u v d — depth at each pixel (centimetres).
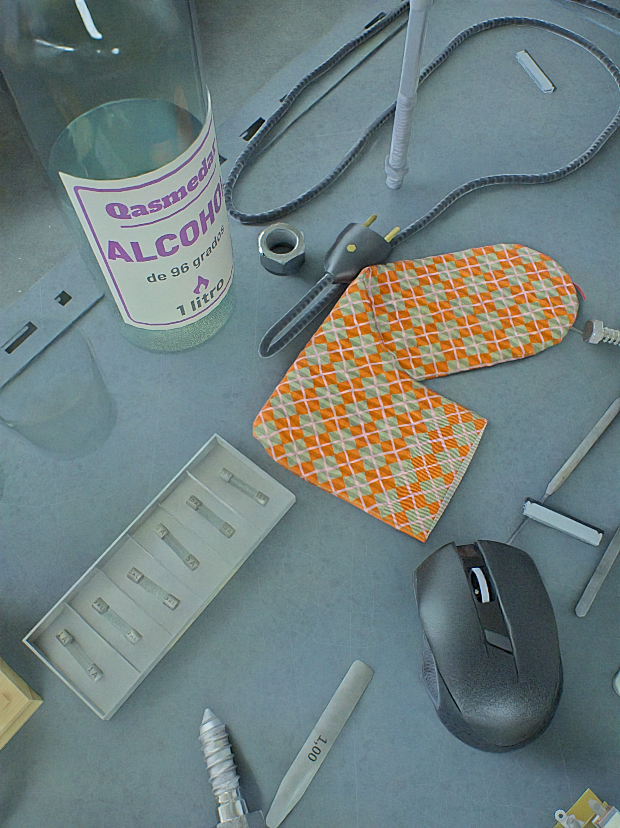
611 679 36.6
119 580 38.7
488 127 52.3
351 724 35.8
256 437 41.6
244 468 41.3
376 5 57.6
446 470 40.9
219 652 37.2
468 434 41.8
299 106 52.9
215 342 44.9
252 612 38.1
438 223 48.7
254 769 35.0
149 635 37.5
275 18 173.8
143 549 38.7
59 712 36.0
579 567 39.0
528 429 42.4
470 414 42.3
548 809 34.2
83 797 34.4
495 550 37.7
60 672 36.1
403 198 49.6
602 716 35.9
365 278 45.0
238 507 40.3
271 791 34.6
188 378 43.8
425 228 48.5
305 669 36.9
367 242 45.8
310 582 38.7
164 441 42.1
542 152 51.3
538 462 41.5
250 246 47.9
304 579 38.8
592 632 37.6
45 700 36.3
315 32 171.7
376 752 35.3
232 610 38.1
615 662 37.0
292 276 46.9
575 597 38.4
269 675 36.8
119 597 38.3
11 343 47.7
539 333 44.5
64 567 39.1
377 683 36.6
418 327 44.8
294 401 42.1
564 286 45.8
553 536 39.7
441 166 50.8
